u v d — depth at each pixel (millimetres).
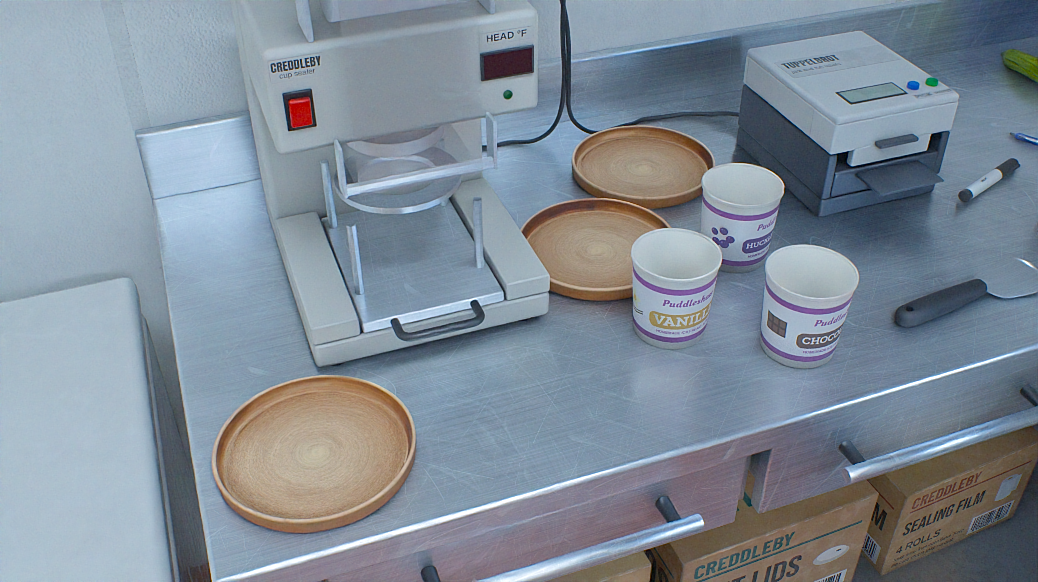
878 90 1324
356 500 976
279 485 992
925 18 1706
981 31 1766
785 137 1389
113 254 1472
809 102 1317
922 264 1276
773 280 1080
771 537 1506
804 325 1083
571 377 1120
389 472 1004
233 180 1443
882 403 1106
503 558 1064
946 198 1396
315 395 1092
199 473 1015
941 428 1215
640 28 1559
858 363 1132
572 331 1182
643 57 1560
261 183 1447
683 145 1503
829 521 1544
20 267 1433
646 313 1135
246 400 1097
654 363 1137
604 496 1030
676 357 1144
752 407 1080
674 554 1480
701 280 1093
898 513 1631
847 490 1561
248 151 1425
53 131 1339
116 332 1253
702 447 1040
